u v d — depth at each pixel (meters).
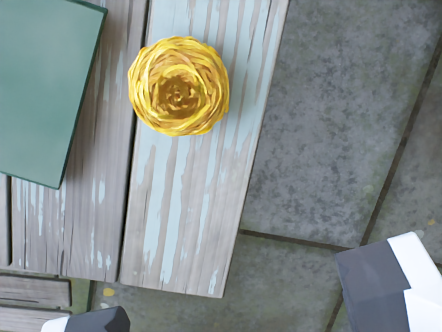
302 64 1.182
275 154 1.282
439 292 0.087
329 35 1.152
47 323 0.109
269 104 1.225
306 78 1.196
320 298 1.479
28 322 0.913
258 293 1.472
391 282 0.093
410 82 1.197
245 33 0.436
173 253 0.535
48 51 0.424
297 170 1.301
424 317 0.088
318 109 1.229
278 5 0.425
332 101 1.220
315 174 1.305
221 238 0.526
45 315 0.905
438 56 1.172
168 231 0.523
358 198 1.334
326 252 1.408
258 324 1.524
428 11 1.125
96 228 0.523
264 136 1.261
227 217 0.515
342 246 1.401
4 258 0.541
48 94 0.441
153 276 0.548
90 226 0.522
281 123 1.246
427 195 1.328
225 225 0.519
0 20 0.413
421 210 1.348
